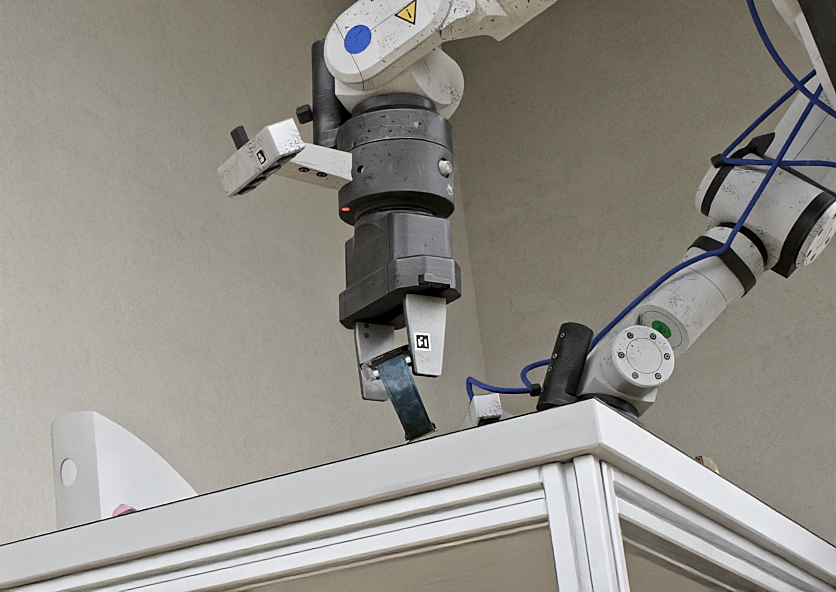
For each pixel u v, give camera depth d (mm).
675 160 3425
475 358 3557
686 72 3445
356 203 1360
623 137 3499
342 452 2989
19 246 2357
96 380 2435
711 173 1860
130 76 2693
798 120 1823
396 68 1349
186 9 2888
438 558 1268
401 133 1343
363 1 1360
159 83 2761
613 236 3473
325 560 1119
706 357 3317
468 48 3747
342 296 1390
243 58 3015
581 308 3485
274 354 2870
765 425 3228
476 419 1761
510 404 3538
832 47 1569
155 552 1195
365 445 3066
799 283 3239
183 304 2671
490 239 3633
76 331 2422
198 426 2627
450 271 1311
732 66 3391
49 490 2290
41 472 2285
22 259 2356
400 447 1093
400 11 1338
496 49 3706
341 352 3071
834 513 3128
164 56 2793
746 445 3242
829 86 1597
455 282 1312
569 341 1800
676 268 1825
